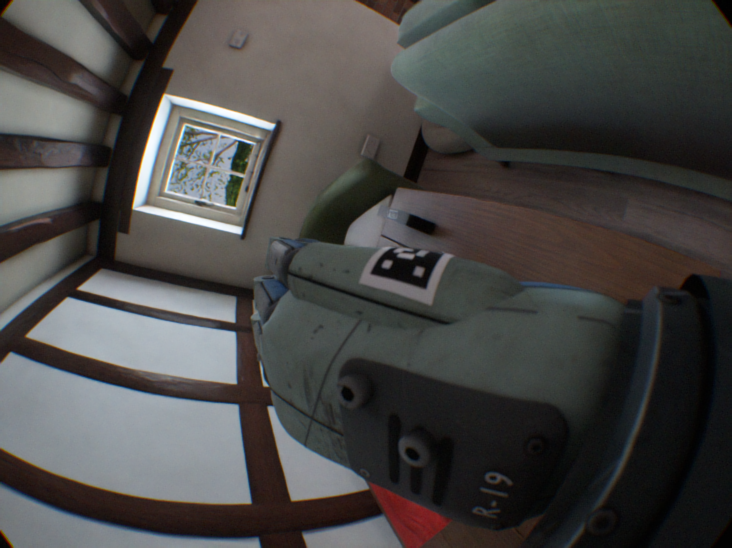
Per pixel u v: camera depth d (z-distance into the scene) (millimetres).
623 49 213
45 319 570
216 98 1221
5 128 259
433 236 600
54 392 394
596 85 348
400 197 751
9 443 169
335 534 453
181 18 903
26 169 449
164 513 329
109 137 1006
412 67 646
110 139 1014
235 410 742
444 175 1673
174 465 462
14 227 421
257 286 98
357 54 1431
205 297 1363
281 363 61
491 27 371
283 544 385
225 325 1183
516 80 494
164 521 312
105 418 455
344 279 54
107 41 584
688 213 456
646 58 190
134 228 1260
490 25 369
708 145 217
